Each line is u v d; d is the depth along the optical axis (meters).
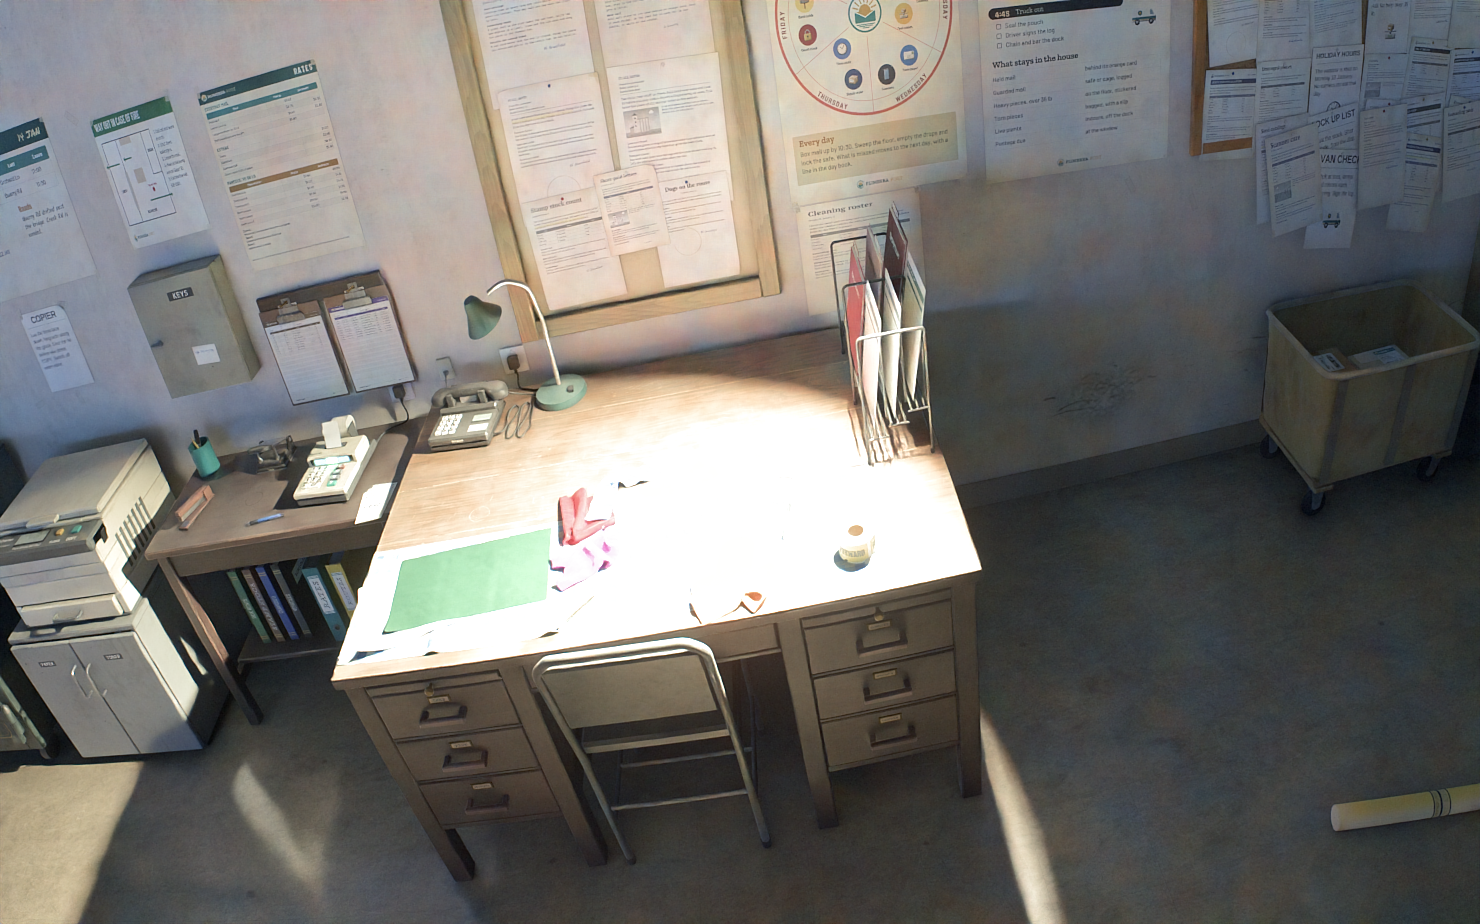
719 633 2.089
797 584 2.134
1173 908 2.159
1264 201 3.102
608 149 2.686
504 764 2.183
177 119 2.398
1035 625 3.007
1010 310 3.169
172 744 2.695
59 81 2.257
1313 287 3.339
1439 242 3.351
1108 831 2.370
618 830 2.335
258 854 2.434
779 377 2.850
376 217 2.660
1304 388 3.077
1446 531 3.067
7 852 2.354
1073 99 2.867
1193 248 3.179
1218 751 2.520
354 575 2.856
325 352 2.791
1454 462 3.353
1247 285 3.284
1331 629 2.809
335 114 2.500
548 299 2.856
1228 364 3.427
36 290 2.508
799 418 2.666
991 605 3.101
